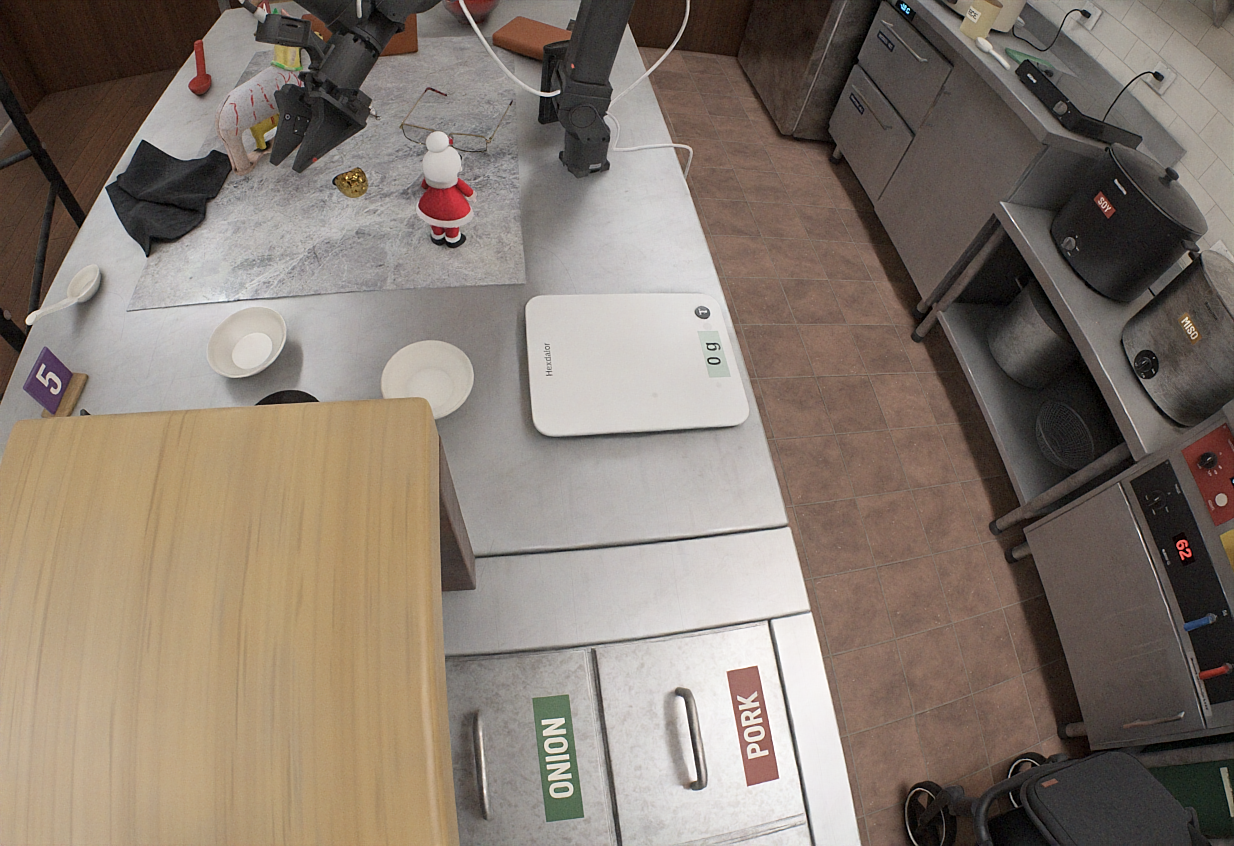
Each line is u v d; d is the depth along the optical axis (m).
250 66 0.846
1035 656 1.352
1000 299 1.835
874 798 1.134
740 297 1.861
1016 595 1.444
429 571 0.224
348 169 0.721
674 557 0.517
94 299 0.565
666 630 0.482
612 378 0.584
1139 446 1.029
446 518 0.321
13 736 0.150
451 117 0.805
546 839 0.380
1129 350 1.136
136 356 0.536
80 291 0.564
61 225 1.663
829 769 0.432
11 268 1.533
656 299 0.645
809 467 1.572
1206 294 0.912
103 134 1.954
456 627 0.459
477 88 0.855
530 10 1.043
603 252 0.697
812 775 0.428
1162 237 1.056
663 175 0.794
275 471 0.231
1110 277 1.208
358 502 0.231
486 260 0.663
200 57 0.795
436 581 0.237
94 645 0.178
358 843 0.165
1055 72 1.311
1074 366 1.734
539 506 0.524
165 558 0.203
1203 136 1.171
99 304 0.562
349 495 0.232
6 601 0.176
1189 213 1.022
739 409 0.586
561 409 0.558
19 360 0.507
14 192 1.725
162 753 0.165
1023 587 1.459
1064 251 1.300
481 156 0.763
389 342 0.591
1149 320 1.081
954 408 1.762
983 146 1.450
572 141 0.726
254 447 0.235
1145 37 1.276
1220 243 1.176
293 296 0.605
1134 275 1.167
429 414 0.261
